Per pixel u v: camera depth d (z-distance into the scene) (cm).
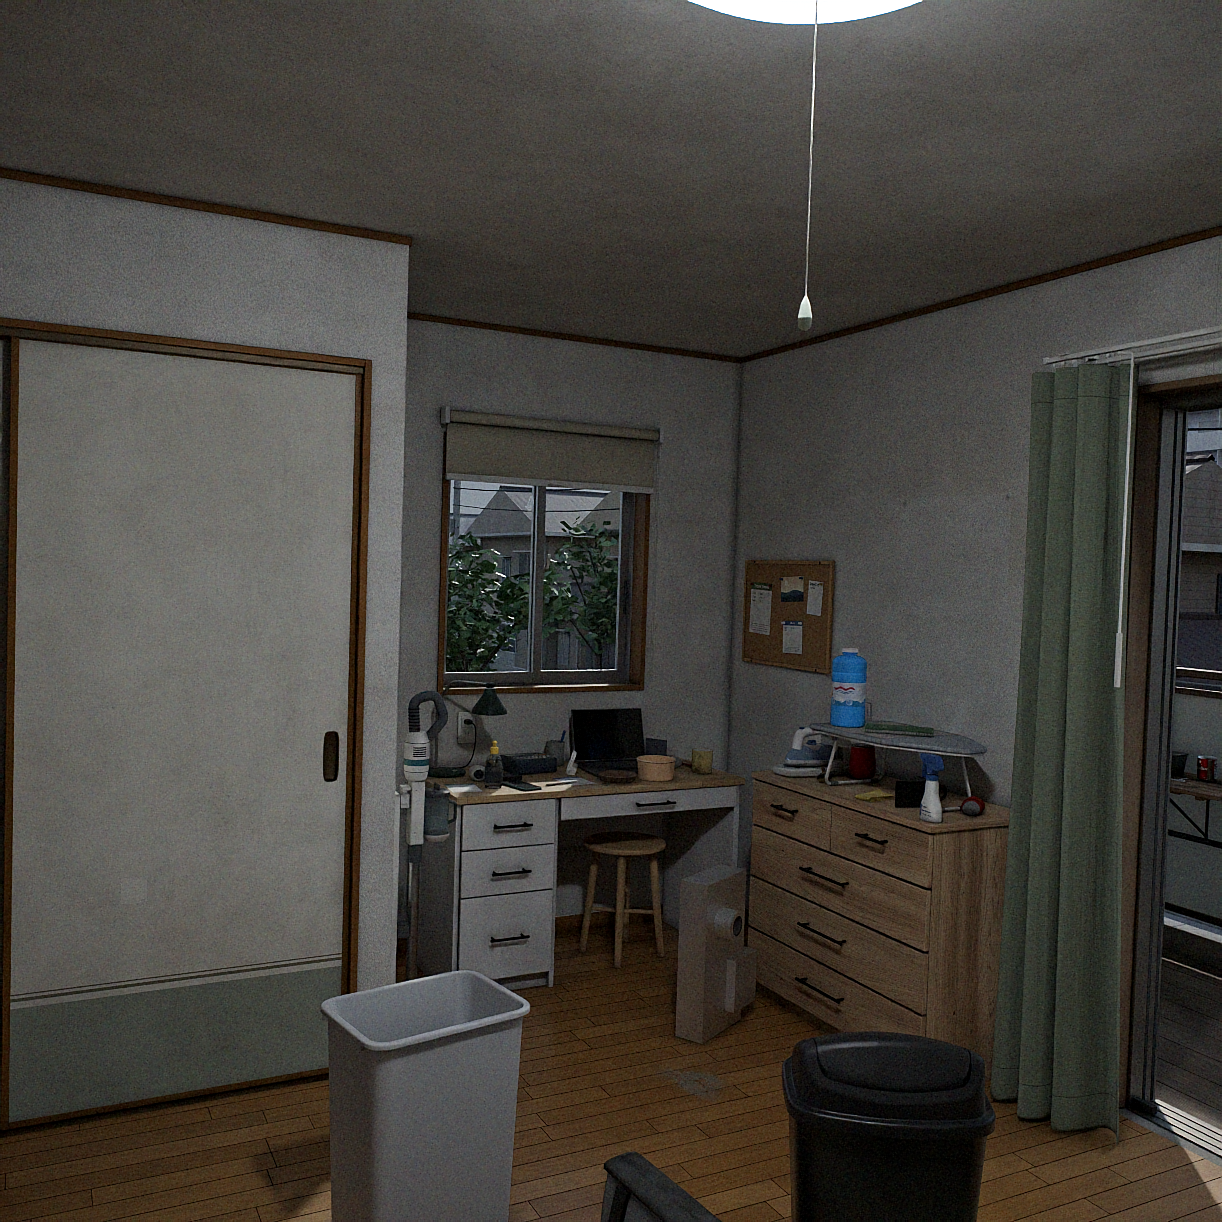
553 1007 378.6
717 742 488.3
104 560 290.1
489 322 429.7
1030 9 182.8
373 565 321.0
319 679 316.8
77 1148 279.2
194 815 303.0
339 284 313.1
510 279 364.6
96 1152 277.6
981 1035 331.9
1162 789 318.9
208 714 303.5
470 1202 244.9
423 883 408.1
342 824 321.6
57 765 287.3
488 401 433.3
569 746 455.7
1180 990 413.5
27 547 281.9
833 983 356.3
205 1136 287.0
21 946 285.3
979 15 185.3
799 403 447.6
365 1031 255.0
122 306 288.2
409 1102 233.3
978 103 219.4
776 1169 279.8
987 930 331.1
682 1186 270.7
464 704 434.3
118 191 285.8
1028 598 310.3
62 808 288.2
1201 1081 337.6
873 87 213.7
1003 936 316.8
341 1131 242.6
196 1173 269.6
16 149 261.1
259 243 302.9
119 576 291.9
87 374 286.4
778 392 460.4
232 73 216.5
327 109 232.3
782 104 222.7
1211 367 290.8
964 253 319.8
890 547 399.0
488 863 382.3
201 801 303.7
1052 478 302.9
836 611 425.4
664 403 468.7
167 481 296.2
